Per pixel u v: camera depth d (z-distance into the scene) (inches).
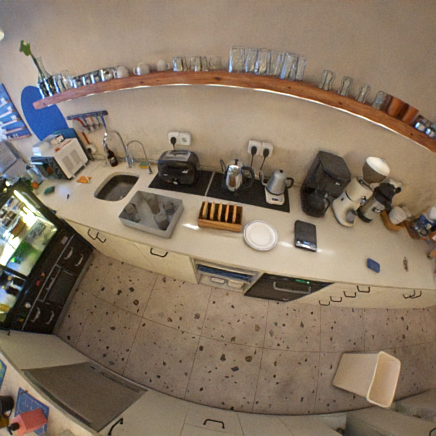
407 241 35.23
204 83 23.81
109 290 59.23
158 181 46.69
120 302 56.77
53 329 45.50
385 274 29.65
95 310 53.51
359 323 50.50
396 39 12.39
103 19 19.37
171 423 22.95
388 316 49.97
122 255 54.50
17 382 12.98
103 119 40.28
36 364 20.99
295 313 55.86
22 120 43.17
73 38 21.86
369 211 36.89
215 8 18.09
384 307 47.95
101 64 28.12
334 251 34.11
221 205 35.90
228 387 40.63
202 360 46.24
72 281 53.98
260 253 34.04
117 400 24.94
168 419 24.21
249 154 43.25
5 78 27.09
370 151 31.59
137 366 43.16
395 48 13.64
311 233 35.99
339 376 37.42
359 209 40.26
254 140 39.58
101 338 47.36
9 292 29.98
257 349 48.51
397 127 19.02
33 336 31.30
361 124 27.80
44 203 41.76
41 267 39.61
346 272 30.80
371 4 10.11
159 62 24.99
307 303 53.84
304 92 21.25
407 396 26.33
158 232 34.26
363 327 49.19
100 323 50.74
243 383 41.38
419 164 27.58
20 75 27.50
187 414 28.33
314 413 32.30
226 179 40.81
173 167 40.18
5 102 33.47
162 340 49.71
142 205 41.33
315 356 45.21
